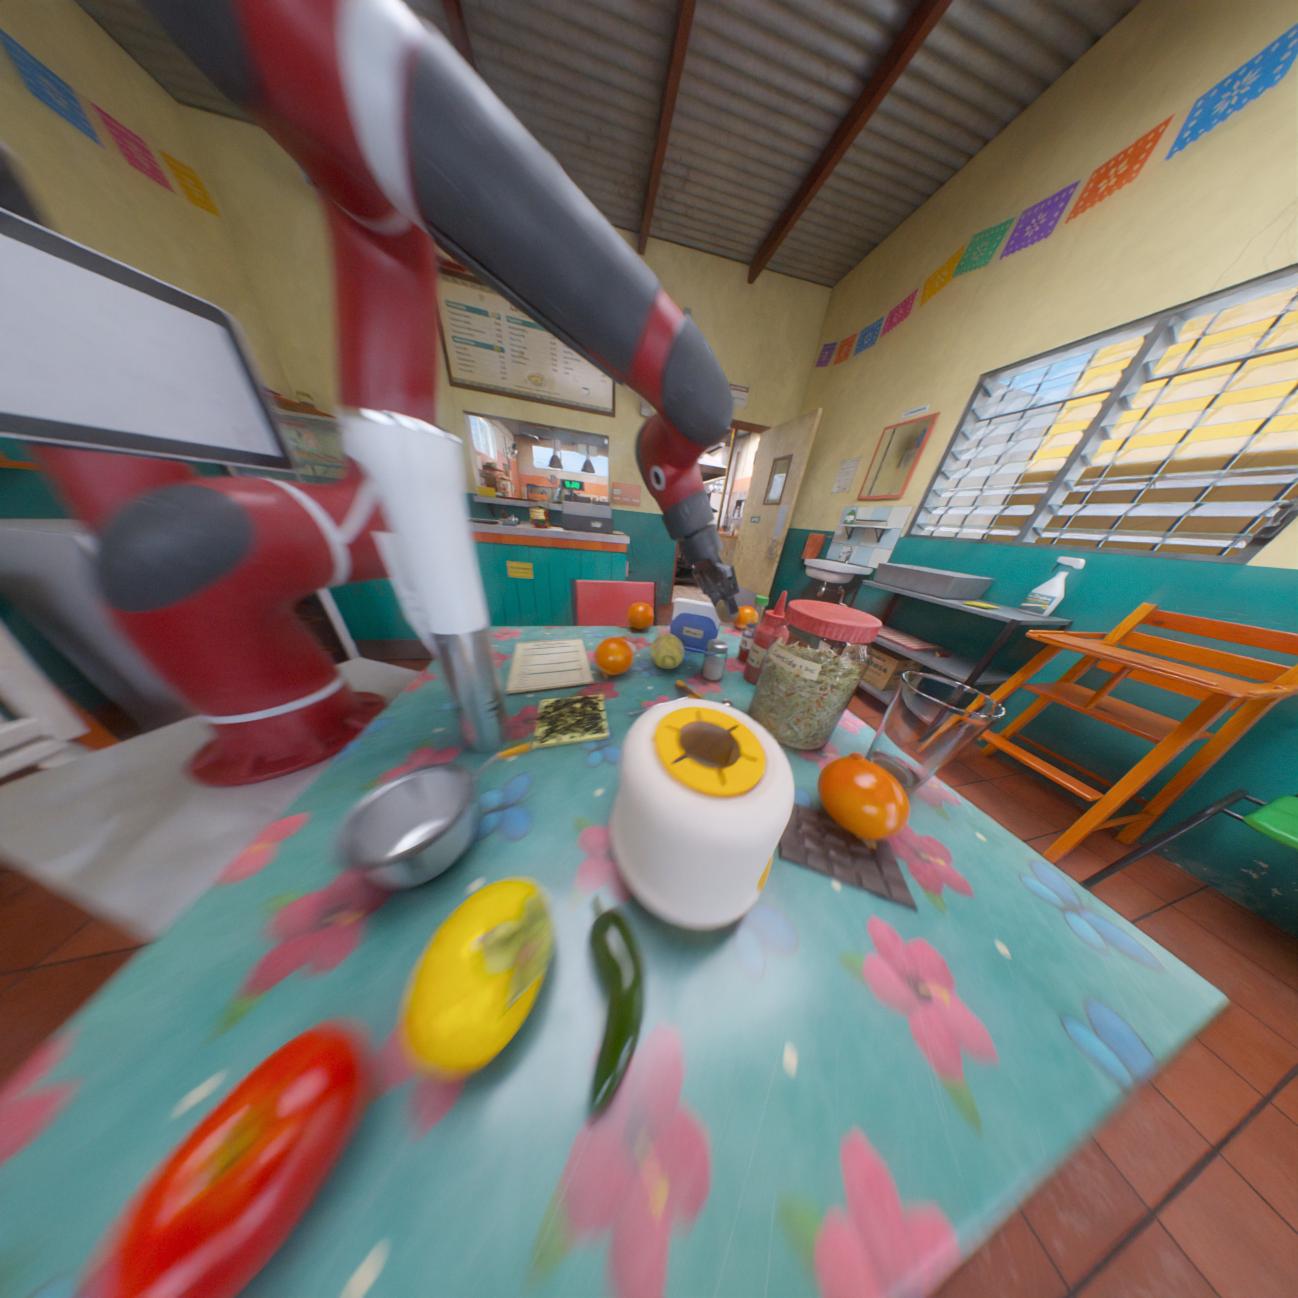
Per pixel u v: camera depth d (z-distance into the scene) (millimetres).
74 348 241
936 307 1756
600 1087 142
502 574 1721
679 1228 124
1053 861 1010
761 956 206
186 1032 156
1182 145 1007
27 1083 139
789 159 1642
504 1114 143
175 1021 158
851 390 2334
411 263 311
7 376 220
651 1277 115
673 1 1151
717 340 2498
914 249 1869
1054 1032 186
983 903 251
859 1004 189
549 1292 112
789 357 2675
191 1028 157
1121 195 1143
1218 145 967
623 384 287
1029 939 230
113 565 248
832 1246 124
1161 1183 504
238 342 321
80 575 770
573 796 306
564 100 1443
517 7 1188
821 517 2660
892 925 230
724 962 201
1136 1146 534
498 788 306
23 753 611
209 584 282
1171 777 1063
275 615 345
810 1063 166
